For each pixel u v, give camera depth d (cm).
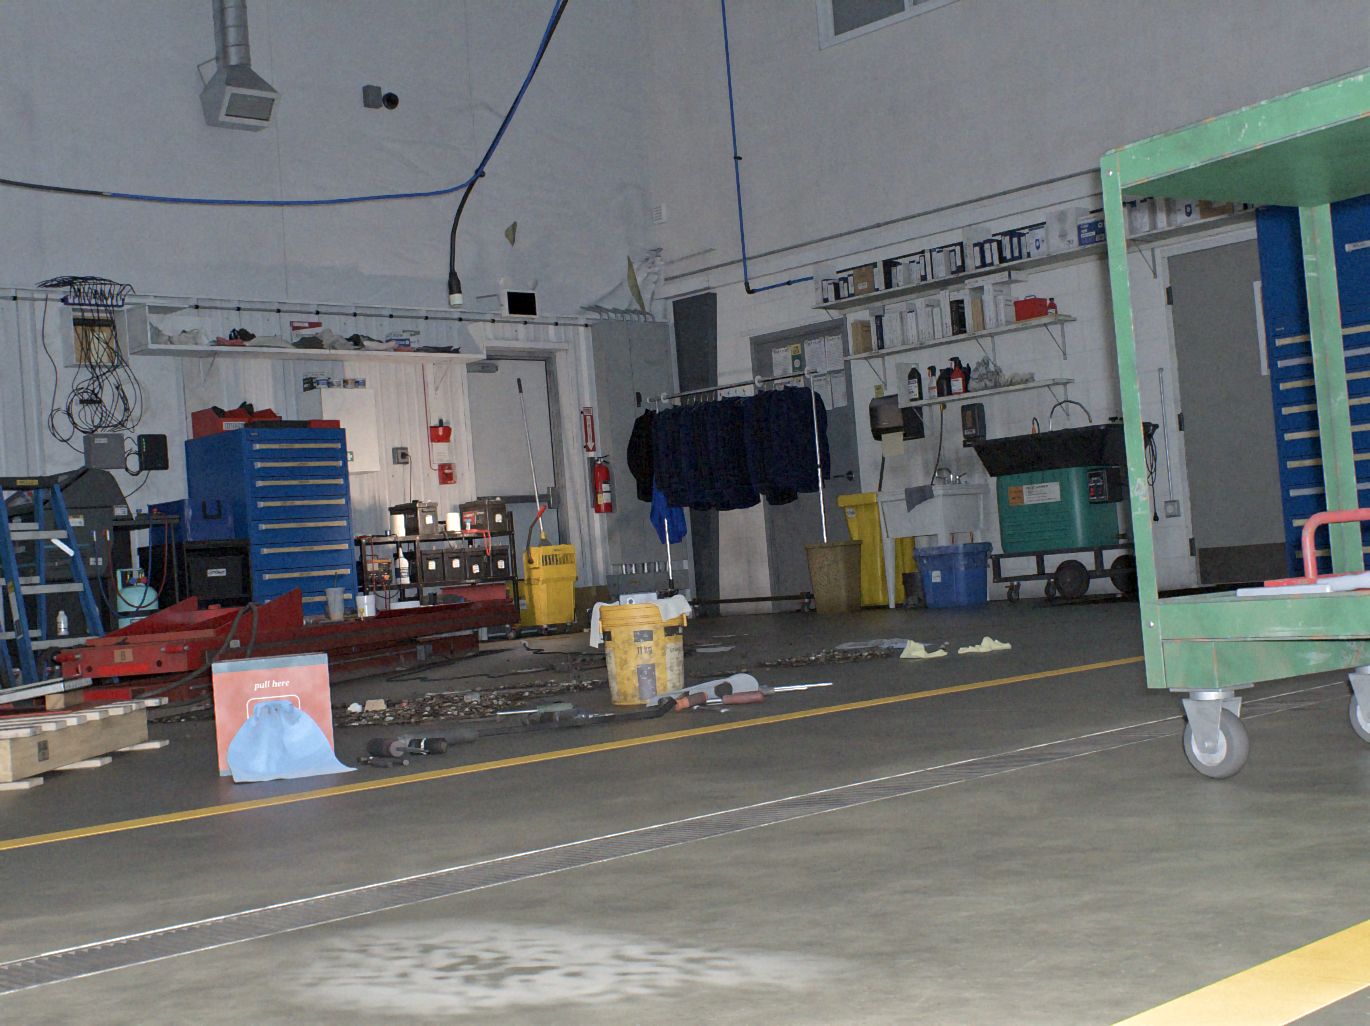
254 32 1267.2
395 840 259.0
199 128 1229.0
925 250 1278.3
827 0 1378.6
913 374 1299.6
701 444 1372.7
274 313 1234.3
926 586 1206.4
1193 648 250.6
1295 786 239.3
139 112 1199.9
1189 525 1166.0
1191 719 254.0
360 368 1281.3
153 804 337.6
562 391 1418.7
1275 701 360.3
